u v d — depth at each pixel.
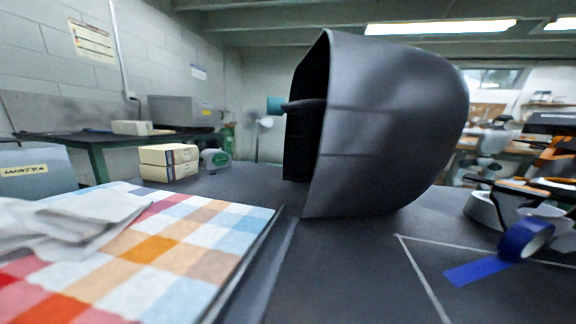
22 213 0.141
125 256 0.156
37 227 0.143
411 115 0.184
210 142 2.235
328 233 0.215
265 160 3.408
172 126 1.588
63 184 0.820
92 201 0.175
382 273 0.161
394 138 0.189
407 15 1.631
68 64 1.131
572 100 2.204
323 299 0.133
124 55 1.402
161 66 1.698
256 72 2.942
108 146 0.949
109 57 1.315
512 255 0.181
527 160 1.928
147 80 1.599
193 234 0.191
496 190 0.230
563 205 1.014
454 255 0.192
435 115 0.190
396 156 0.198
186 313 0.114
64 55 1.108
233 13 1.945
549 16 1.439
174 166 0.340
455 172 1.902
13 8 0.915
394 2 1.623
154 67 1.635
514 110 2.358
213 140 2.240
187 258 0.158
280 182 0.386
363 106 0.169
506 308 0.136
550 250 0.181
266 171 0.463
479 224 0.264
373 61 0.165
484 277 0.165
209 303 0.124
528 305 0.140
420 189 0.243
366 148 0.186
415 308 0.131
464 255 0.193
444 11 1.527
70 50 1.128
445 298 0.141
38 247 0.143
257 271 0.151
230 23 1.983
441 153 0.215
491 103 2.368
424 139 0.198
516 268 0.180
